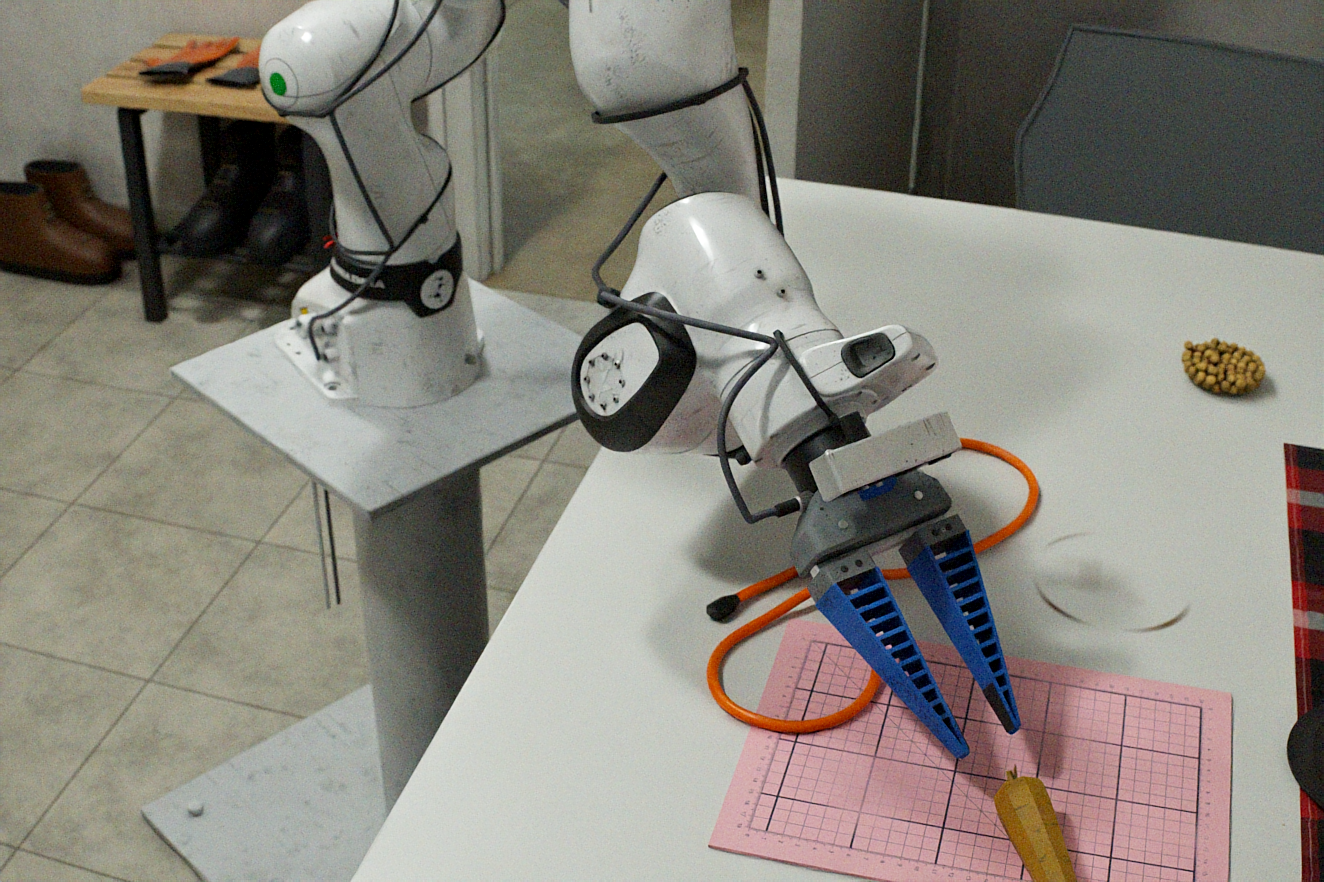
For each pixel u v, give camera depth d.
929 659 1.104
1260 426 1.362
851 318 1.511
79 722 2.106
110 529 2.471
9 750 2.055
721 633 1.131
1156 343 1.480
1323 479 1.294
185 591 2.347
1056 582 1.181
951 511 1.255
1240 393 1.396
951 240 1.652
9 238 3.150
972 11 2.629
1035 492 1.264
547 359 1.659
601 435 1.107
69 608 2.307
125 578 2.369
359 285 1.532
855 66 2.245
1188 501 1.268
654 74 1.091
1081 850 0.955
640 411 1.078
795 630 1.129
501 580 2.383
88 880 1.874
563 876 0.942
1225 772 1.009
